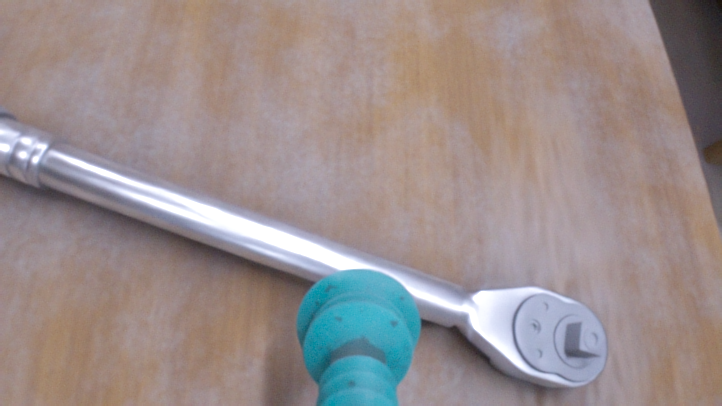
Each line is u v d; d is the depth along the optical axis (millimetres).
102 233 152
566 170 209
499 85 218
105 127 165
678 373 185
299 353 153
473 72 217
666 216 215
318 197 175
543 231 194
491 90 216
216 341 148
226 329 150
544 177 205
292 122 184
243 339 150
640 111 237
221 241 144
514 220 192
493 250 185
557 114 221
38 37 171
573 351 152
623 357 181
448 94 209
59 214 150
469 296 157
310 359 105
